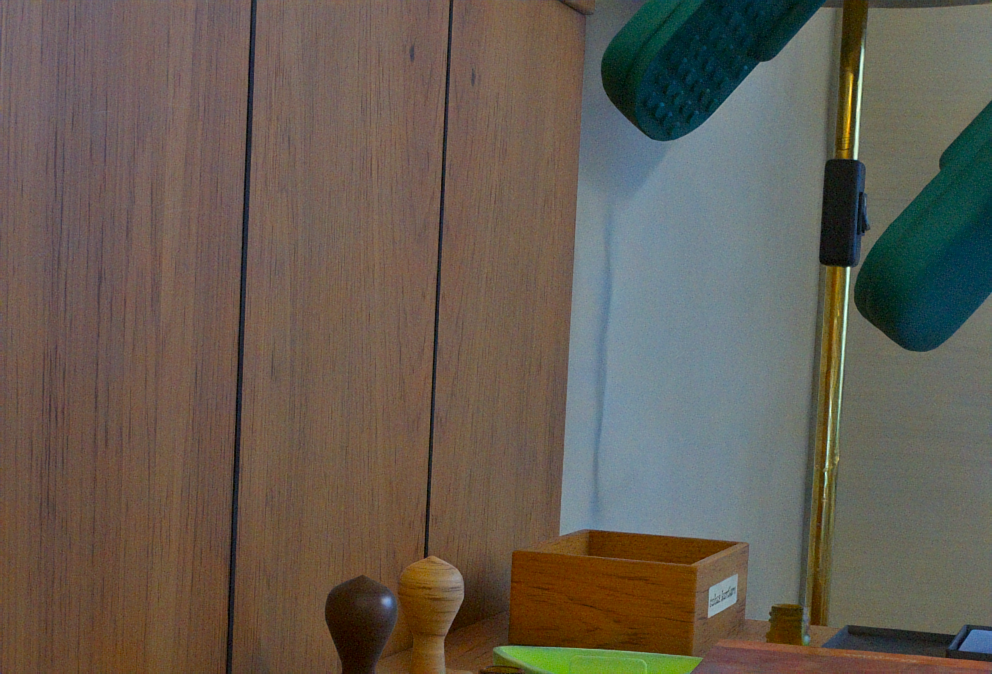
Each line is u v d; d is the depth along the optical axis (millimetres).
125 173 775
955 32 2384
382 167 1025
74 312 747
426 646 915
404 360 1076
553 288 1326
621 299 1577
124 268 780
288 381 935
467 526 1196
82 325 753
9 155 697
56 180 728
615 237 1546
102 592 783
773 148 2121
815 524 1488
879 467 2449
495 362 1223
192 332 839
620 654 855
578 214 1445
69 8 727
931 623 2441
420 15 1060
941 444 2423
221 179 853
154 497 818
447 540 1163
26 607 730
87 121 745
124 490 793
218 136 848
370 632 827
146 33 783
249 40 869
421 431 1109
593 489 1540
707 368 1894
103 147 758
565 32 1309
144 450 806
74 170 739
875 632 1211
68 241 739
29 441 724
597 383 1528
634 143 1579
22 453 720
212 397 861
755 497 2172
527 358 1283
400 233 1056
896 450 2441
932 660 721
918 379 2427
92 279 757
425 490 1122
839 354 1475
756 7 362
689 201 1772
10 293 704
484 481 1220
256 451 907
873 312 329
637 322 1630
